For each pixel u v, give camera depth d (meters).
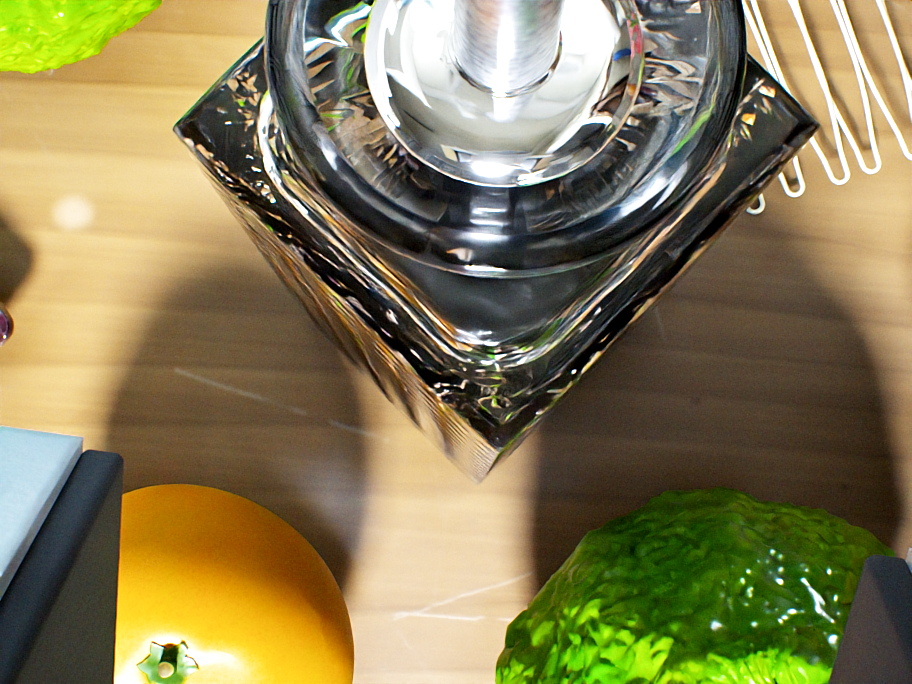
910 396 0.238
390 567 0.234
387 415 0.237
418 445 0.237
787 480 0.236
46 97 0.245
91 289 0.240
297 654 0.191
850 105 0.244
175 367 0.238
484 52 0.096
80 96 0.245
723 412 0.237
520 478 0.236
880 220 0.241
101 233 0.241
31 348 0.239
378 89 0.105
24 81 0.245
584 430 0.237
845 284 0.240
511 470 0.236
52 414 0.237
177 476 0.236
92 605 0.063
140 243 0.241
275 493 0.236
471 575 0.234
